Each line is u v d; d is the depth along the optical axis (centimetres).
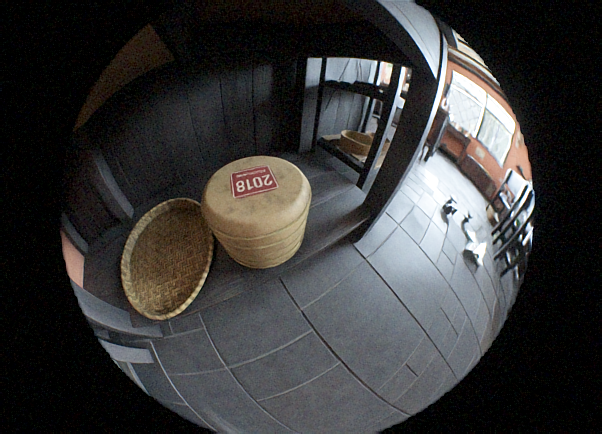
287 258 30.7
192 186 47.8
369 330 31.6
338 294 40.6
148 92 18.4
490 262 36.0
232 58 28.5
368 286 42.1
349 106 72.0
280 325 33.4
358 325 33.2
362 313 35.9
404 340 26.3
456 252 48.7
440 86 11.8
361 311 36.4
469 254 46.2
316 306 37.9
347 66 49.7
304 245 35.8
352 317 35.2
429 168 119.4
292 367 24.1
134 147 26.7
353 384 18.2
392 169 32.1
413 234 57.5
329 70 44.5
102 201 22.0
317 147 76.2
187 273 26.8
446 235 57.3
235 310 34.8
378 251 51.4
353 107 73.9
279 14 14.2
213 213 19.4
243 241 20.5
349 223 41.2
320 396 16.0
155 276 23.6
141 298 17.9
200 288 23.1
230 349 25.8
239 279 28.6
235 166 27.4
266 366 23.7
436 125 184.5
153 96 21.1
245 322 32.7
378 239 55.2
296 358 26.4
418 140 22.6
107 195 20.3
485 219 73.4
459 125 141.3
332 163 92.2
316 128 67.6
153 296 19.9
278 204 21.2
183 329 25.9
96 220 20.3
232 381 17.6
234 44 22.3
